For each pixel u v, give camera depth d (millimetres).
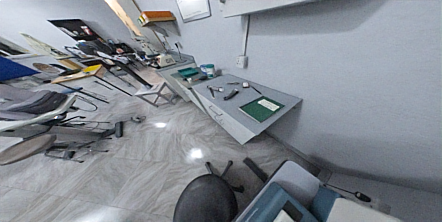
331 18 259
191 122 1374
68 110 848
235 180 815
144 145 1151
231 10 346
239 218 261
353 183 577
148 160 1009
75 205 779
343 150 529
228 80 709
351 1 224
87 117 1678
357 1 219
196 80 882
